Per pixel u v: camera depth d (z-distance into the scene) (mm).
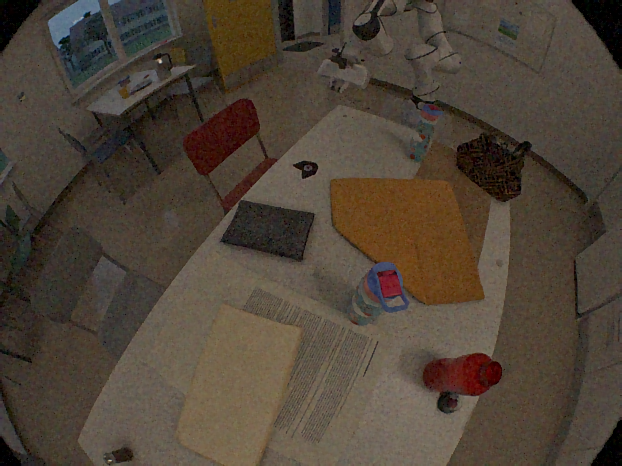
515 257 1302
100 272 1368
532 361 926
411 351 438
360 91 2456
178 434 341
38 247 1537
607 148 907
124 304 783
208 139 812
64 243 550
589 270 955
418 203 607
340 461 331
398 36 1850
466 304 477
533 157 1894
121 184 1843
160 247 1455
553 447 511
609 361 423
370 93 2431
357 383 414
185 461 319
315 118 2120
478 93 1849
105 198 1770
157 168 1795
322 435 362
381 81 2472
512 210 1515
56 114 1315
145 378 412
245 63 2491
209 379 407
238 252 572
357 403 393
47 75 923
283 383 402
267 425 357
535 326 1036
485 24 1148
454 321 460
